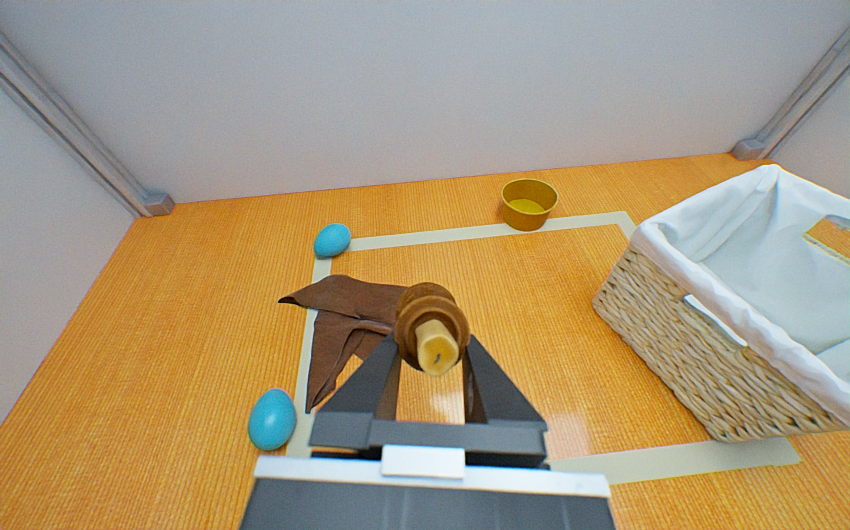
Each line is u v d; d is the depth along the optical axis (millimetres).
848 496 394
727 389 383
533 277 608
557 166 802
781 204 453
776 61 650
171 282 631
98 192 666
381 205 746
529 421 102
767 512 387
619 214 700
